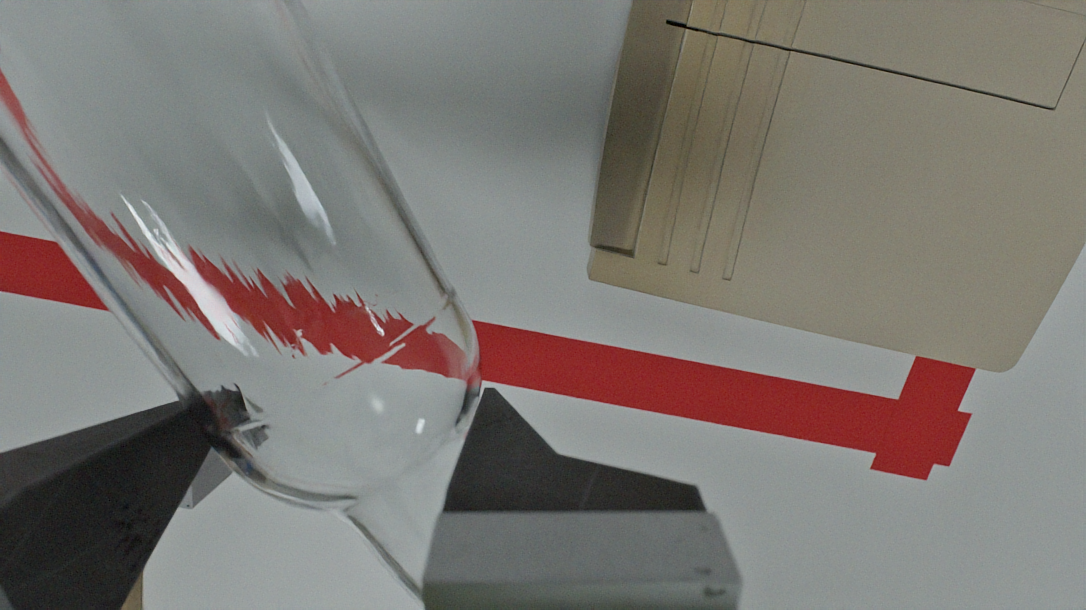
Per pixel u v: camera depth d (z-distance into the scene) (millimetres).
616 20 283
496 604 65
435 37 288
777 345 327
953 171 247
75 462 91
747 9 237
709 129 251
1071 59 235
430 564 66
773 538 362
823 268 261
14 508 80
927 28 233
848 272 261
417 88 295
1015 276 260
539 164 303
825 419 338
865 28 235
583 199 307
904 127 244
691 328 325
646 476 85
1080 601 368
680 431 343
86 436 103
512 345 331
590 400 339
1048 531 355
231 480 362
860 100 242
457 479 84
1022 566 362
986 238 255
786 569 368
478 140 301
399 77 293
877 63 238
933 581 367
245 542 374
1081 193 250
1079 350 322
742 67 244
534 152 302
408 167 306
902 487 349
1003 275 260
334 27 288
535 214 310
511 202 309
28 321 336
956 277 260
